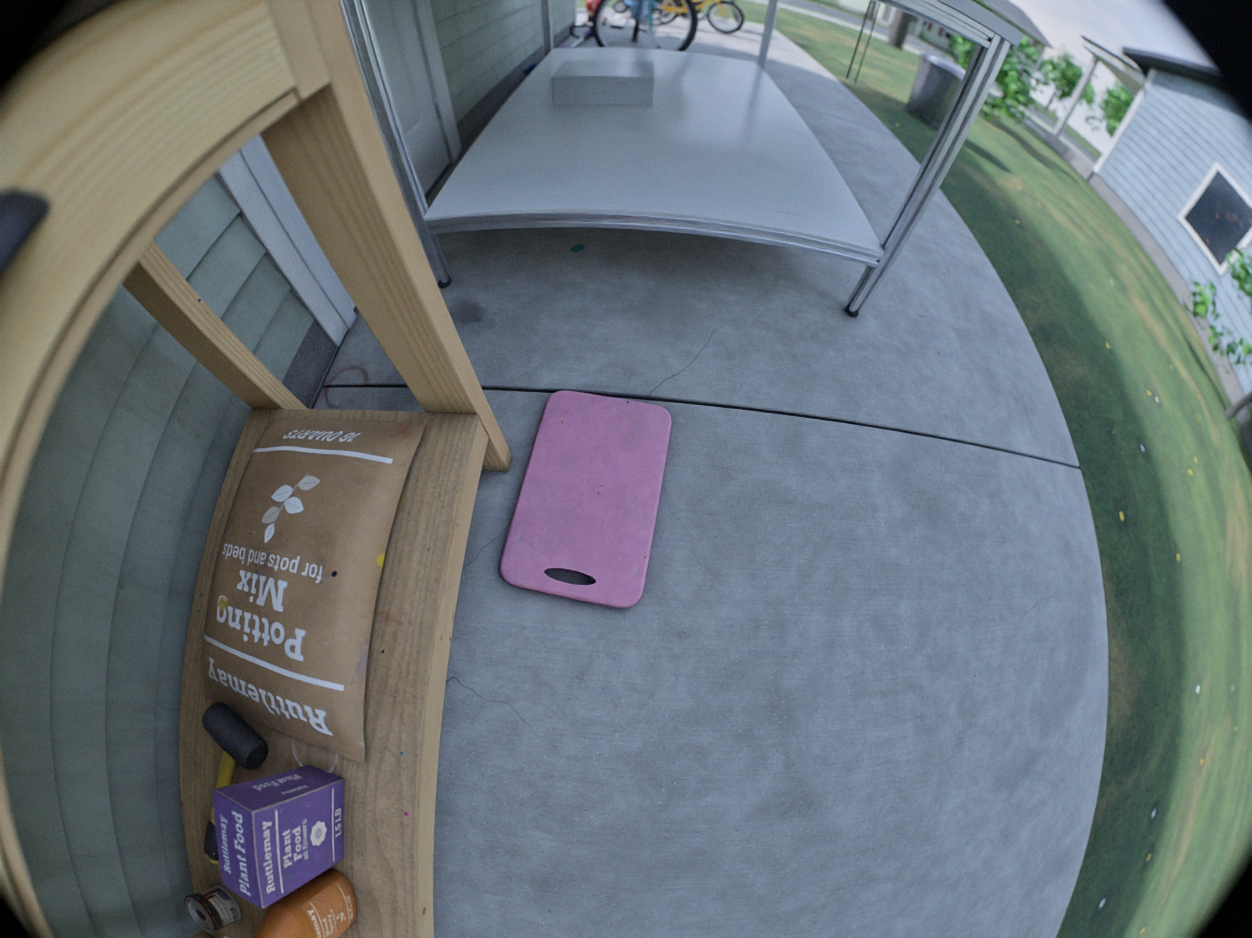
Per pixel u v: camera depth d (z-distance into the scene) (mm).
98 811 190
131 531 402
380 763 426
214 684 421
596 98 1018
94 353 291
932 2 233
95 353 293
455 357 496
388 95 510
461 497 575
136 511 413
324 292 822
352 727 423
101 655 305
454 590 567
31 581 193
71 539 278
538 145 907
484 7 1026
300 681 409
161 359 430
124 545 380
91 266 67
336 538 471
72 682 236
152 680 403
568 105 1035
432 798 460
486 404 637
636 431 814
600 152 886
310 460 515
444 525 543
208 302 503
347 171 239
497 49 1302
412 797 412
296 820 301
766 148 937
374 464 530
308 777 374
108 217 66
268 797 283
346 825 386
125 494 384
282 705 404
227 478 563
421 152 1068
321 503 487
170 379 456
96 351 294
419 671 473
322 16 117
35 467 209
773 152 929
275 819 269
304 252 709
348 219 285
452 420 601
